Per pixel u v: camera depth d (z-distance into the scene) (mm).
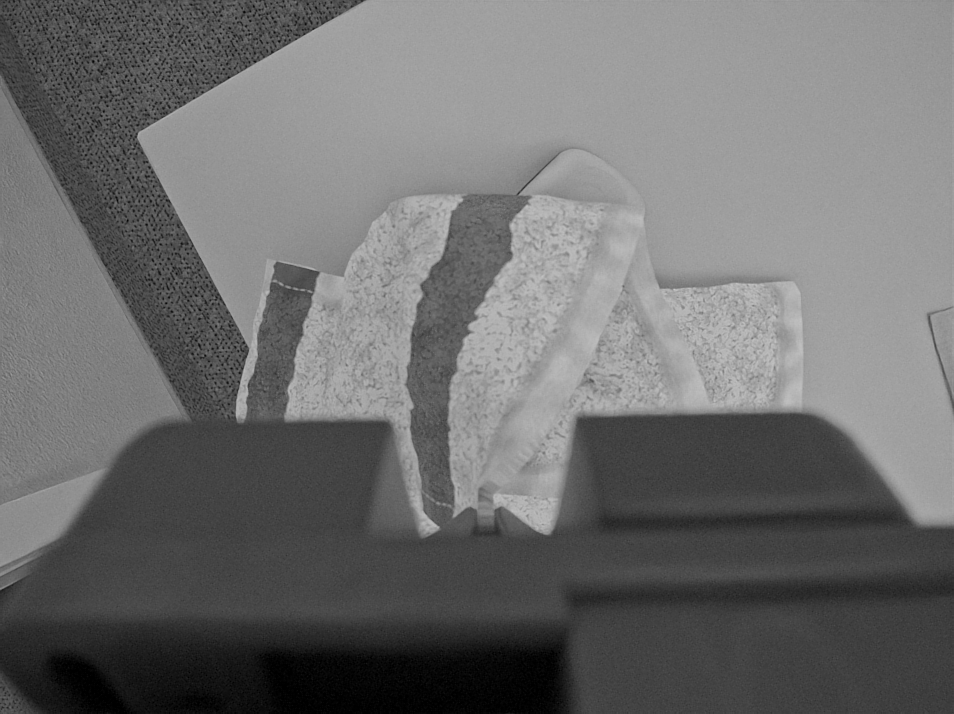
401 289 191
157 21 1115
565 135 227
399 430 195
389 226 193
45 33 1123
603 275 160
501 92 227
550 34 226
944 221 223
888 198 223
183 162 232
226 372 1131
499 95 227
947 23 220
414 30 227
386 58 228
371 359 194
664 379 188
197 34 1113
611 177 208
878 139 223
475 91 227
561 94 226
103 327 943
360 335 195
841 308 225
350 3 1102
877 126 223
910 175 223
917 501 226
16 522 600
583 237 165
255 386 223
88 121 1125
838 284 225
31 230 896
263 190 231
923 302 224
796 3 222
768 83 224
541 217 168
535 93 227
